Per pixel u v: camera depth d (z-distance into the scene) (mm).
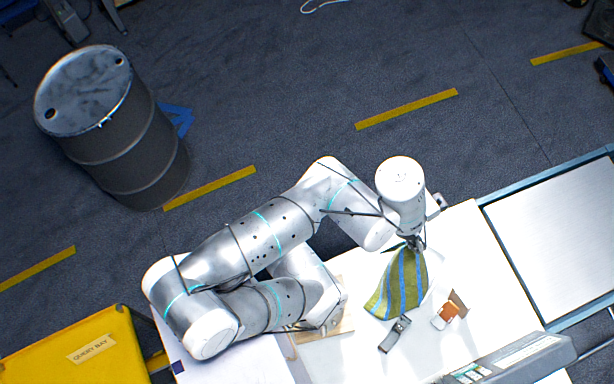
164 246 2407
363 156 2582
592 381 2290
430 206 1124
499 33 2863
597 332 2358
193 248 2407
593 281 1670
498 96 2724
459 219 1717
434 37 2833
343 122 2638
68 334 1420
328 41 2799
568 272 1676
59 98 1820
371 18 2861
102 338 1374
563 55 2836
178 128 2602
